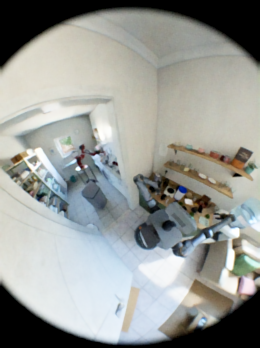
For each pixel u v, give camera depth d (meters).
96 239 0.845
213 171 0.596
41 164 1.329
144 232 0.388
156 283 0.514
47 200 1.029
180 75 0.307
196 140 0.608
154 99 0.603
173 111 0.609
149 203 0.606
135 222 1.464
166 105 0.616
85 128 2.525
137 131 0.691
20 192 0.213
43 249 0.161
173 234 0.377
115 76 0.272
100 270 0.377
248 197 0.301
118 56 0.171
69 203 1.903
